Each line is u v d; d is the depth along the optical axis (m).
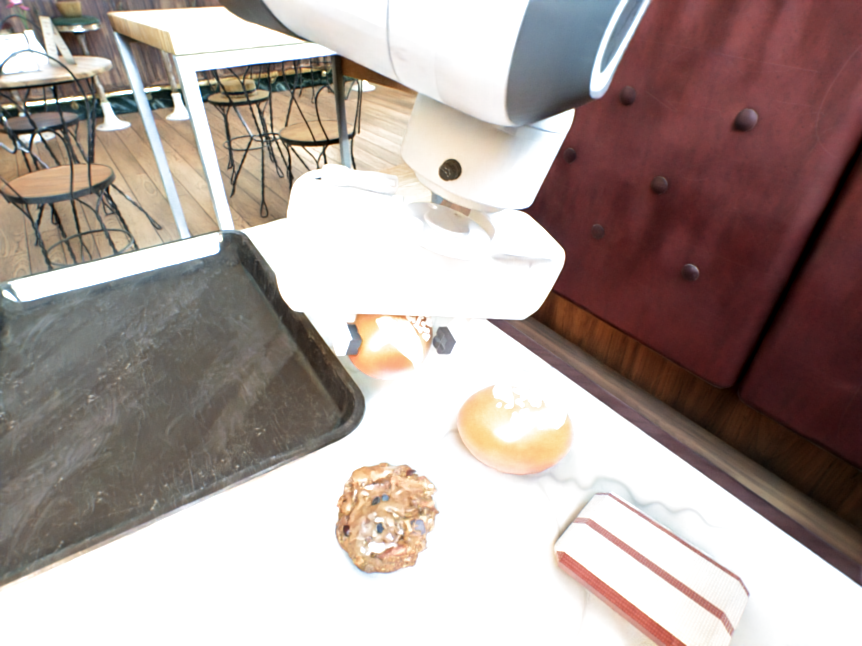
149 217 2.424
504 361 0.486
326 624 0.294
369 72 1.357
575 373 0.877
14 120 2.434
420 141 0.270
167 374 0.471
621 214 0.734
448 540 0.337
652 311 0.749
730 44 0.544
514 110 0.175
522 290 0.369
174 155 3.430
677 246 0.679
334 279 0.300
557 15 0.145
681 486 0.369
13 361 0.489
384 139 3.664
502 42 0.150
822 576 0.314
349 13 0.169
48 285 0.578
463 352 0.498
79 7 3.558
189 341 0.512
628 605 0.285
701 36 0.564
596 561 0.301
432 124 0.261
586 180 0.763
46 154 3.485
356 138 3.695
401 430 0.416
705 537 0.336
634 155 0.683
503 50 0.152
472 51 0.157
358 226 0.282
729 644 0.284
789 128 0.527
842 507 0.680
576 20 0.147
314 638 0.288
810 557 0.324
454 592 0.309
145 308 0.562
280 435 0.409
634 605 0.283
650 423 0.781
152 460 0.389
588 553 0.305
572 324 0.984
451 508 0.356
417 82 0.185
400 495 0.339
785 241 0.569
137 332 0.525
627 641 0.285
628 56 0.641
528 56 0.153
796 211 0.549
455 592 0.309
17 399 0.446
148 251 0.621
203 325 0.534
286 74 4.881
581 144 0.747
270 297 0.560
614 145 0.703
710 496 0.361
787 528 0.635
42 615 0.300
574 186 0.786
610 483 0.372
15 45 1.826
